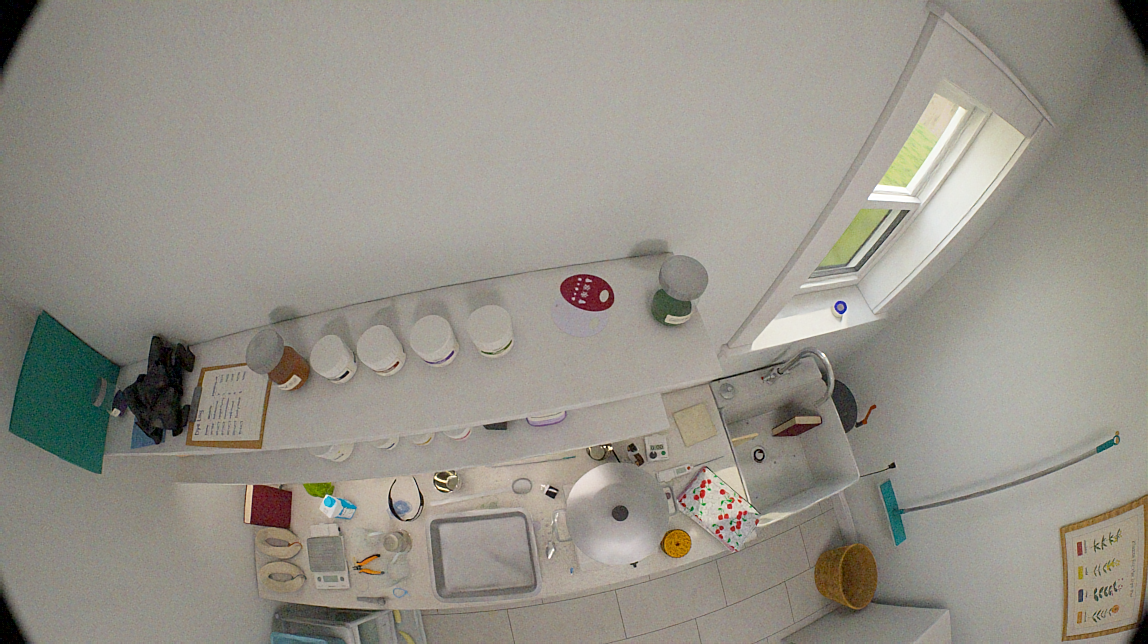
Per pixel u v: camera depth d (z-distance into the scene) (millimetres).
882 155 450
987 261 821
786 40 300
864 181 505
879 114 394
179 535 598
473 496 1106
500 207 469
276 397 472
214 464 673
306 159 321
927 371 1197
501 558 1015
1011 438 732
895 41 277
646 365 521
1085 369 403
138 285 334
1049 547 422
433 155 374
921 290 1135
